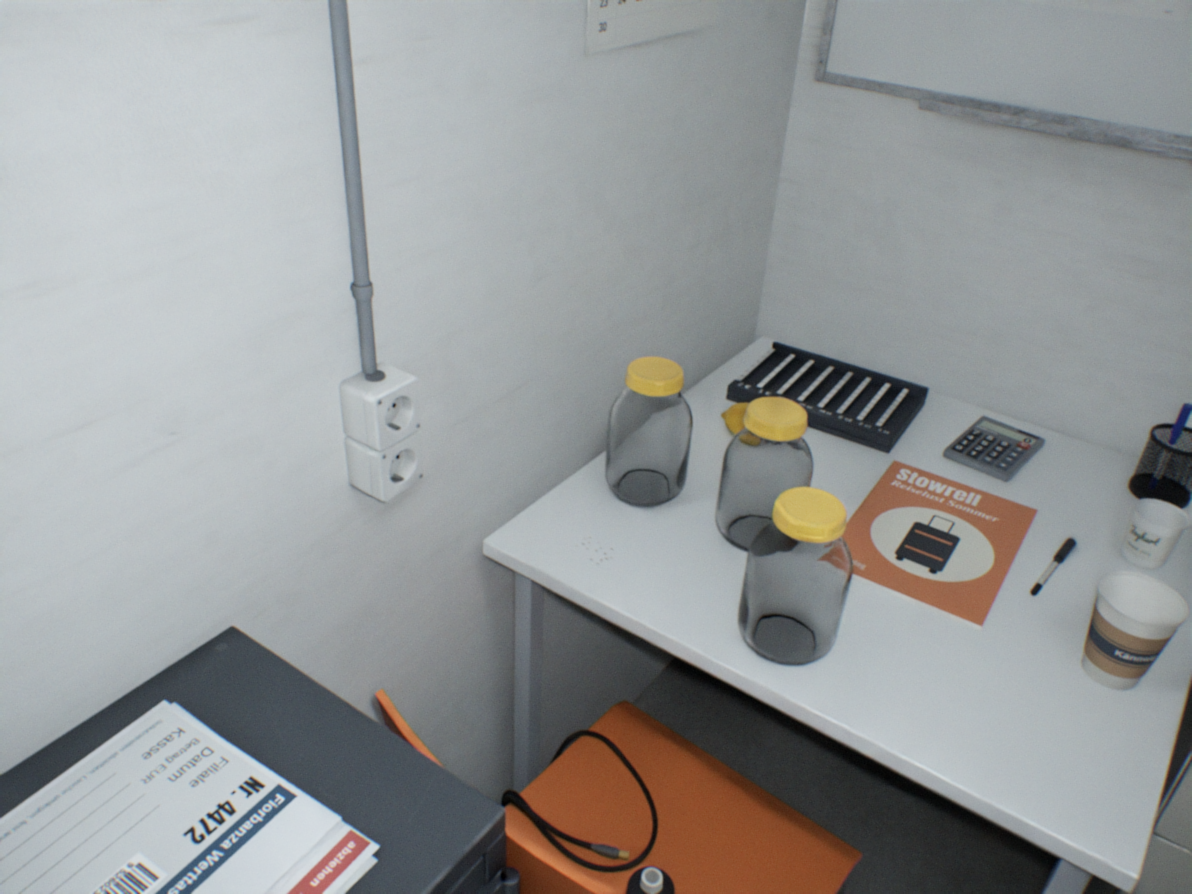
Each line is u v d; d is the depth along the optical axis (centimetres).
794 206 172.1
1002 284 156.8
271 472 96.5
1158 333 146.5
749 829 126.9
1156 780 100.4
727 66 142.6
